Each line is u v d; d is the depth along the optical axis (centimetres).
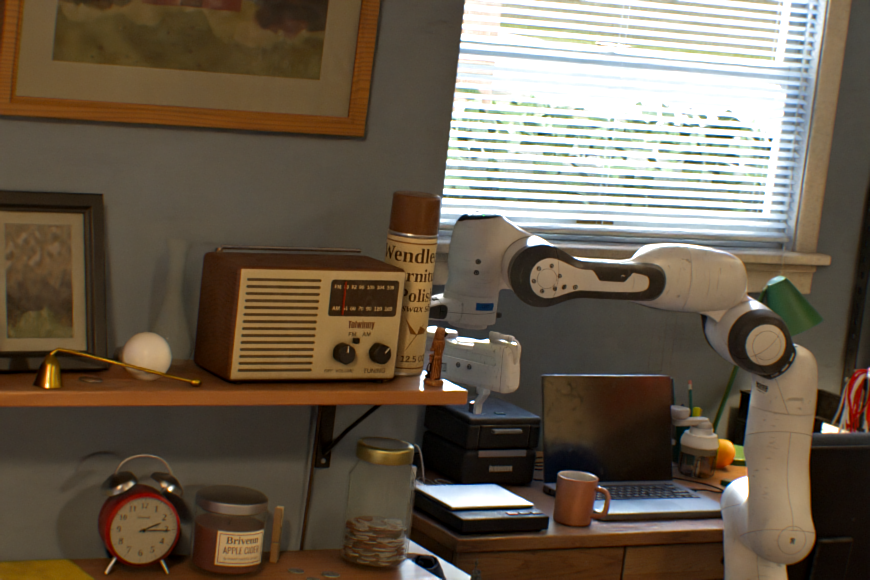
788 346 381.1
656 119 534.8
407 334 304.0
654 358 546.7
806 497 389.4
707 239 553.3
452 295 375.9
